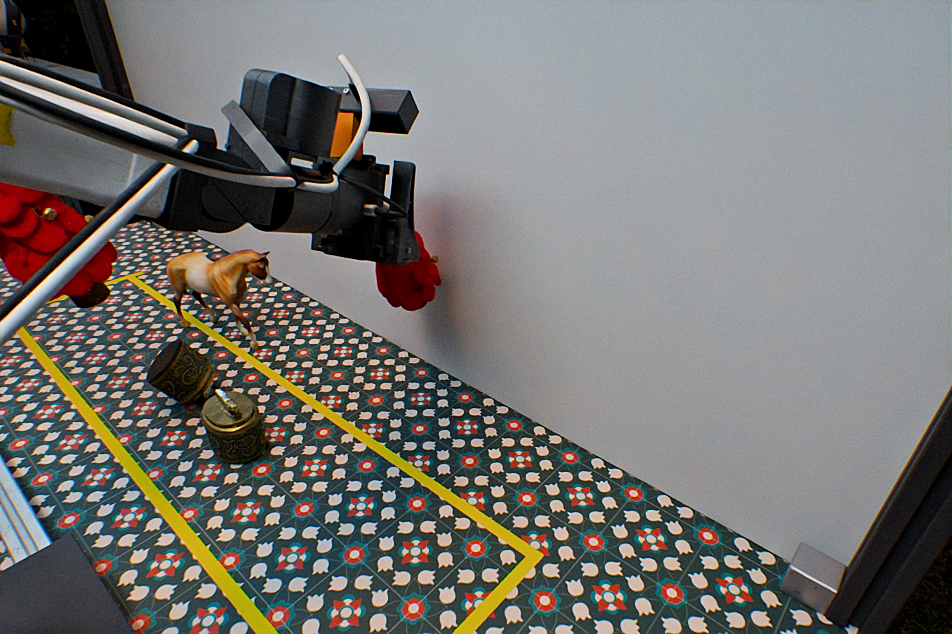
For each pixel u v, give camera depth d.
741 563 0.547
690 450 0.574
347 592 0.515
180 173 0.360
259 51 0.795
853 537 0.494
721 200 0.455
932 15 0.332
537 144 0.549
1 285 1.009
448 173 0.645
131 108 0.326
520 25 0.511
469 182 0.629
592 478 0.638
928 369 0.405
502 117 0.564
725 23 0.403
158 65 1.019
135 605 0.502
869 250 0.400
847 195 0.396
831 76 0.375
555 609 0.504
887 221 0.386
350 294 0.893
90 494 0.607
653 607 0.507
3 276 1.038
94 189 0.338
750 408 0.511
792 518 0.527
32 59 4.037
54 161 0.320
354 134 0.517
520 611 0.502
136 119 0.325
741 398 0.513
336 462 0.653
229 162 0.389
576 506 0.604
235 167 0.316
